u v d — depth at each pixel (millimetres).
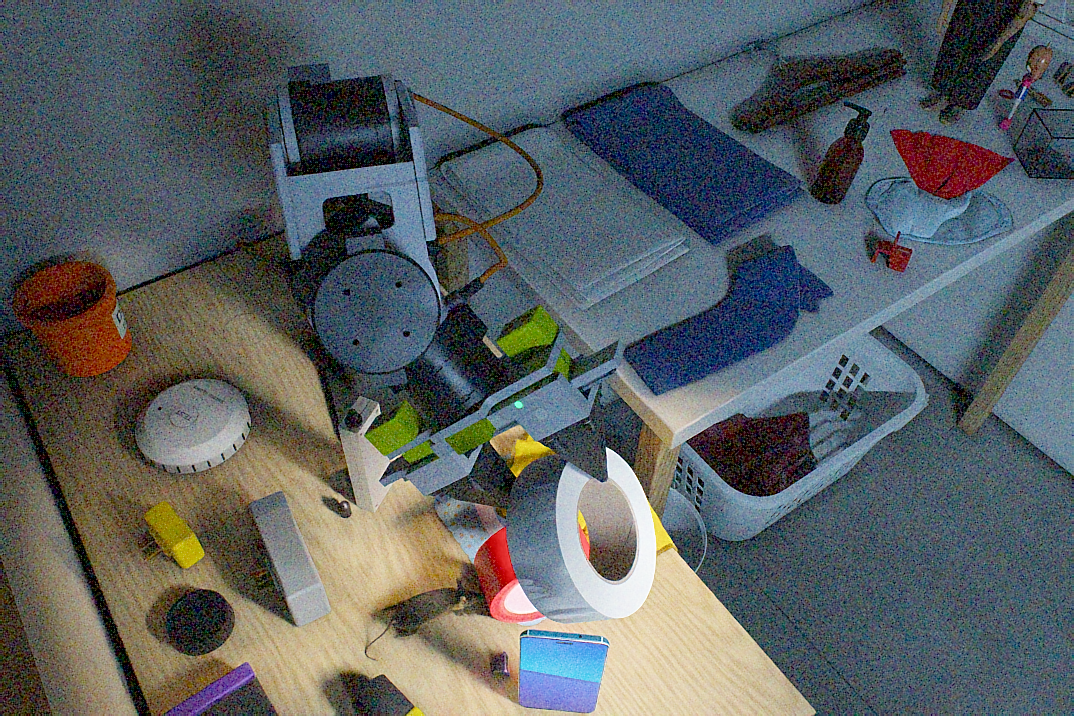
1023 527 1996
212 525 922
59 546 831
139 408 1022
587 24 1342
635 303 1161
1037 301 1851
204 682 813
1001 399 2154
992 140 1436
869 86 1517
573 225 1232
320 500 947
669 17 1437
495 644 846
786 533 1967
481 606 871
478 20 1220
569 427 521
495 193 1270
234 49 1042
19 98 938
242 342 1094
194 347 1087
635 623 864
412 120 456
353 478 899
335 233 484
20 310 982
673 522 1767
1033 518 2012
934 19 1704
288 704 802
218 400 990
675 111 1426
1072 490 2067
